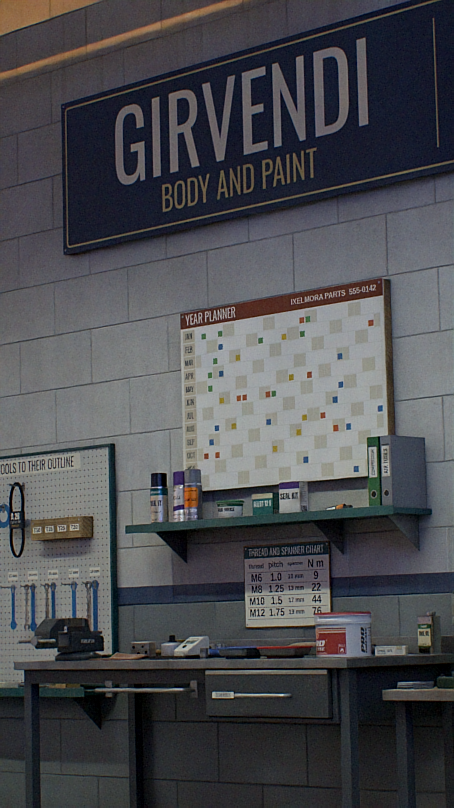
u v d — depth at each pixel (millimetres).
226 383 7515
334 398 7138
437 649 6663
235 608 7466
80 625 7287
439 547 6822
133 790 7695
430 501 6861
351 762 6291
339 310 7148
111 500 7935
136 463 7887
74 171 8173
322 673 6352
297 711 6418
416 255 6972
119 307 8012
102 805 7899
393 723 6912
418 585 6875
